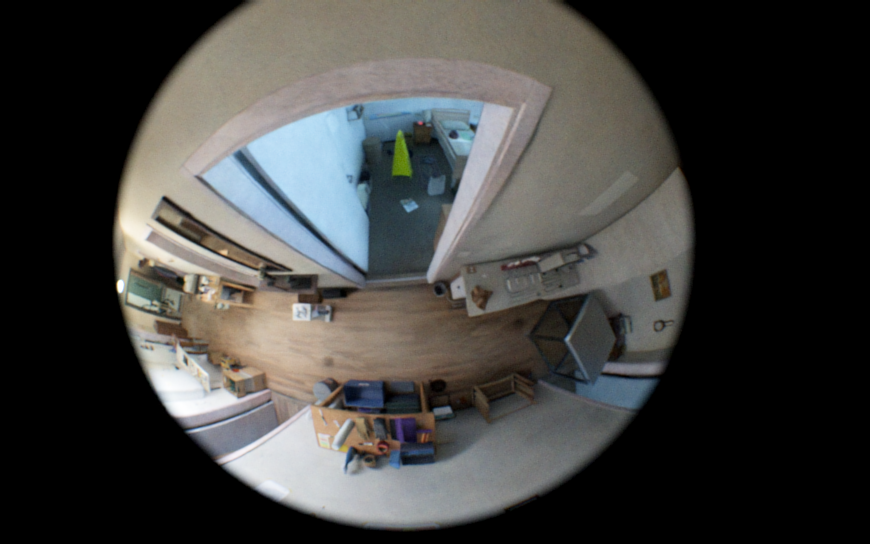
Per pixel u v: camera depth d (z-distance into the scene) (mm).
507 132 259
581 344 794
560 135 232
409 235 2328
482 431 738
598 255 887
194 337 1243
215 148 170
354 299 1936
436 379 1436
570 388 994
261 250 718
